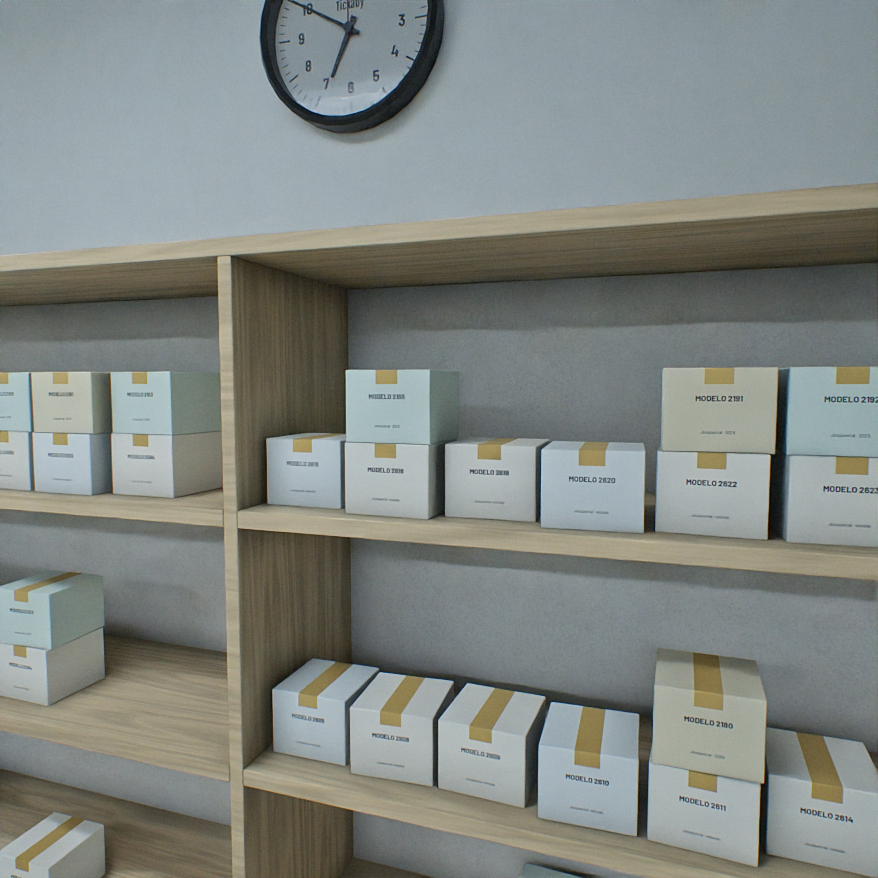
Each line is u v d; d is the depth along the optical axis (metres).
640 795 0.728
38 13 1.181
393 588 1.008
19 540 1.251
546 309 0.904
